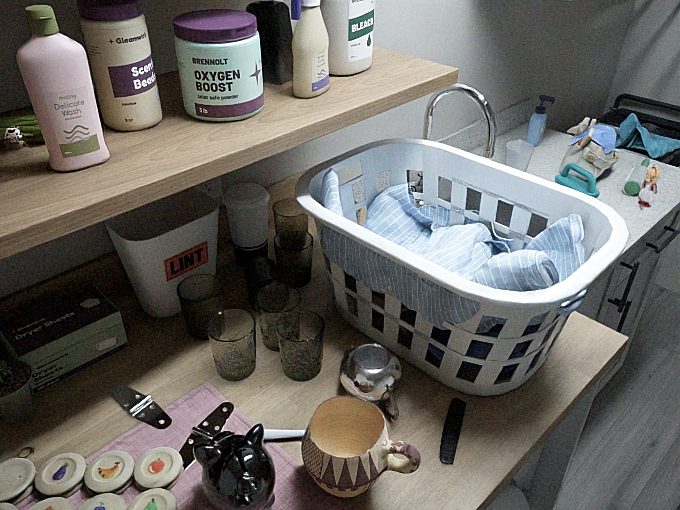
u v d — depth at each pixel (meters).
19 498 0.816
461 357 0.913
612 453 2.077
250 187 1.205
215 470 0.754
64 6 0.925
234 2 1.130
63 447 0.893
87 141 0.750
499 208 1.800
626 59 2.561
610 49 2.474
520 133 2.086
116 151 0.809
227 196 1.181
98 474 0.832
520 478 1.296
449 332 0.998
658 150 2.167
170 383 0.996
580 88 2.425
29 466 0.841
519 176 1.058
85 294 1.055
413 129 1.714
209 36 0.825
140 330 1.104
